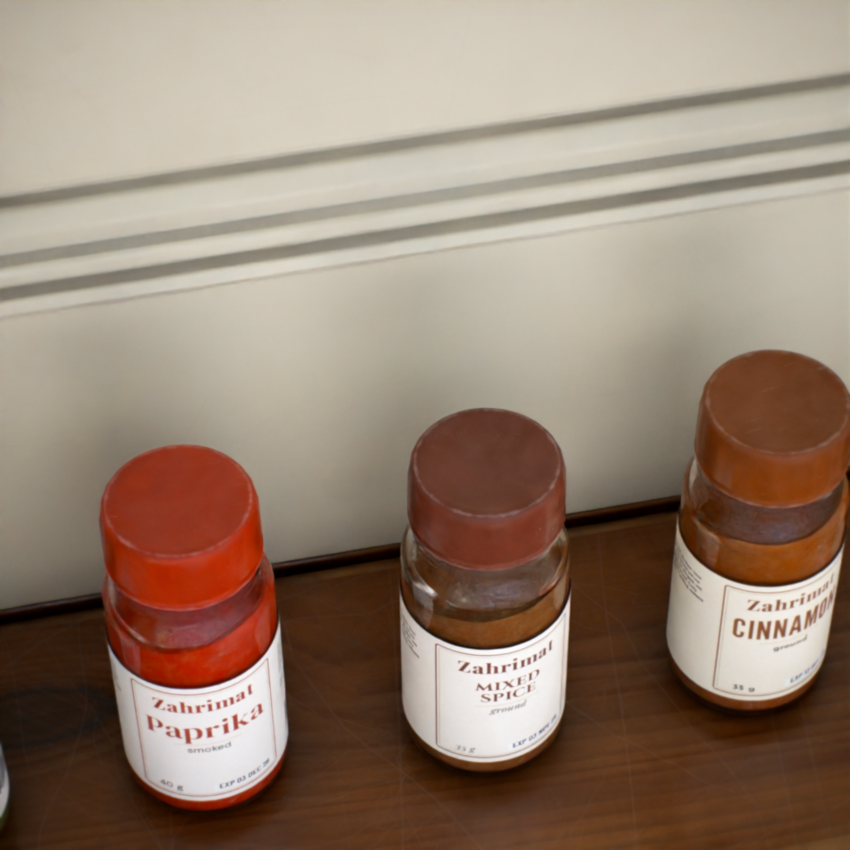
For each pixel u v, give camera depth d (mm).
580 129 646
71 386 660
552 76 633
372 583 724
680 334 695
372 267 652
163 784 660
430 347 678
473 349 682
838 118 658
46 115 608
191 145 624
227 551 600
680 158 655
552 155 646
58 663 706
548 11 617
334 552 731
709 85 646
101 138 617
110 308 643
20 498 687
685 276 679
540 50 626
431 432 623
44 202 628
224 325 656
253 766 659
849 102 657
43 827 669
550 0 615
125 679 636
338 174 638
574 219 655
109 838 666
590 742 686
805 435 621
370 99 626
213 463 617
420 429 700
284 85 617
